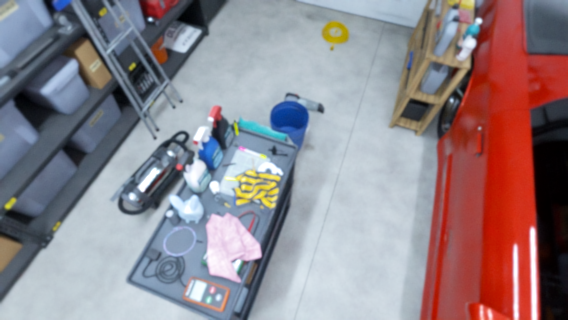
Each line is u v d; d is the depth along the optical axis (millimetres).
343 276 2025
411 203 2301
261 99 2813
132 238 2135
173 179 2376
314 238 2153
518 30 1907
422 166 2469
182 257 1226
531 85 1645
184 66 3021
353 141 2586
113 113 2488
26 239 1926
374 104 2802
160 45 2791
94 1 1959
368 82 2944
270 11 3502
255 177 1359
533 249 1234
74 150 2418
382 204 2294
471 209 1549
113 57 1992
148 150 2510
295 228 2189
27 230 1913
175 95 2823
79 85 2021
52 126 2009
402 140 2599
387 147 2560
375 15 3406
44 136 1968
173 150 2294
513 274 1214
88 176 2301
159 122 2660
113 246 2104
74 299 1930
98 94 2159
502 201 1394
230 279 1191
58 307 1906
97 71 2101
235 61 3068
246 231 1280
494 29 2044
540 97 1555
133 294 1950
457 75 2018
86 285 1974
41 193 2079
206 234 1281
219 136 1393
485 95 1826
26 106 2093
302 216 2236
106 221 2195
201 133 1225
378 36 3301
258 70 3007
